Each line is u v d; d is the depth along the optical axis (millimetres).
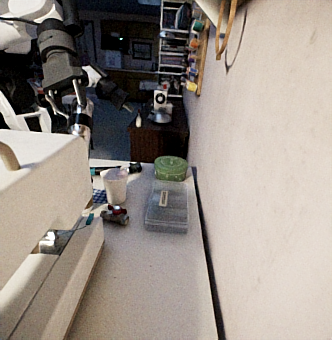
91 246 377
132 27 5606
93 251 391
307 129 185
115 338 315
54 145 261
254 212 280
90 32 5946
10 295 277
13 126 890
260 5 317
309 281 168
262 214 257
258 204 270
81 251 348
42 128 989
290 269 194
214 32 704
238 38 419
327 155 160
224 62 523
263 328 233
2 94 832
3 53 756
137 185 711
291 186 202
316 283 160
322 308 153
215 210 494
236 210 351
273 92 254
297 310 179
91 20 5801
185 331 330
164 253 463
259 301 247
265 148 263
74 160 292
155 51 5861
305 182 182
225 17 506
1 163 209
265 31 292
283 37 240
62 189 264
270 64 268
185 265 439
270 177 245
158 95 1401
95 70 990
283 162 220
